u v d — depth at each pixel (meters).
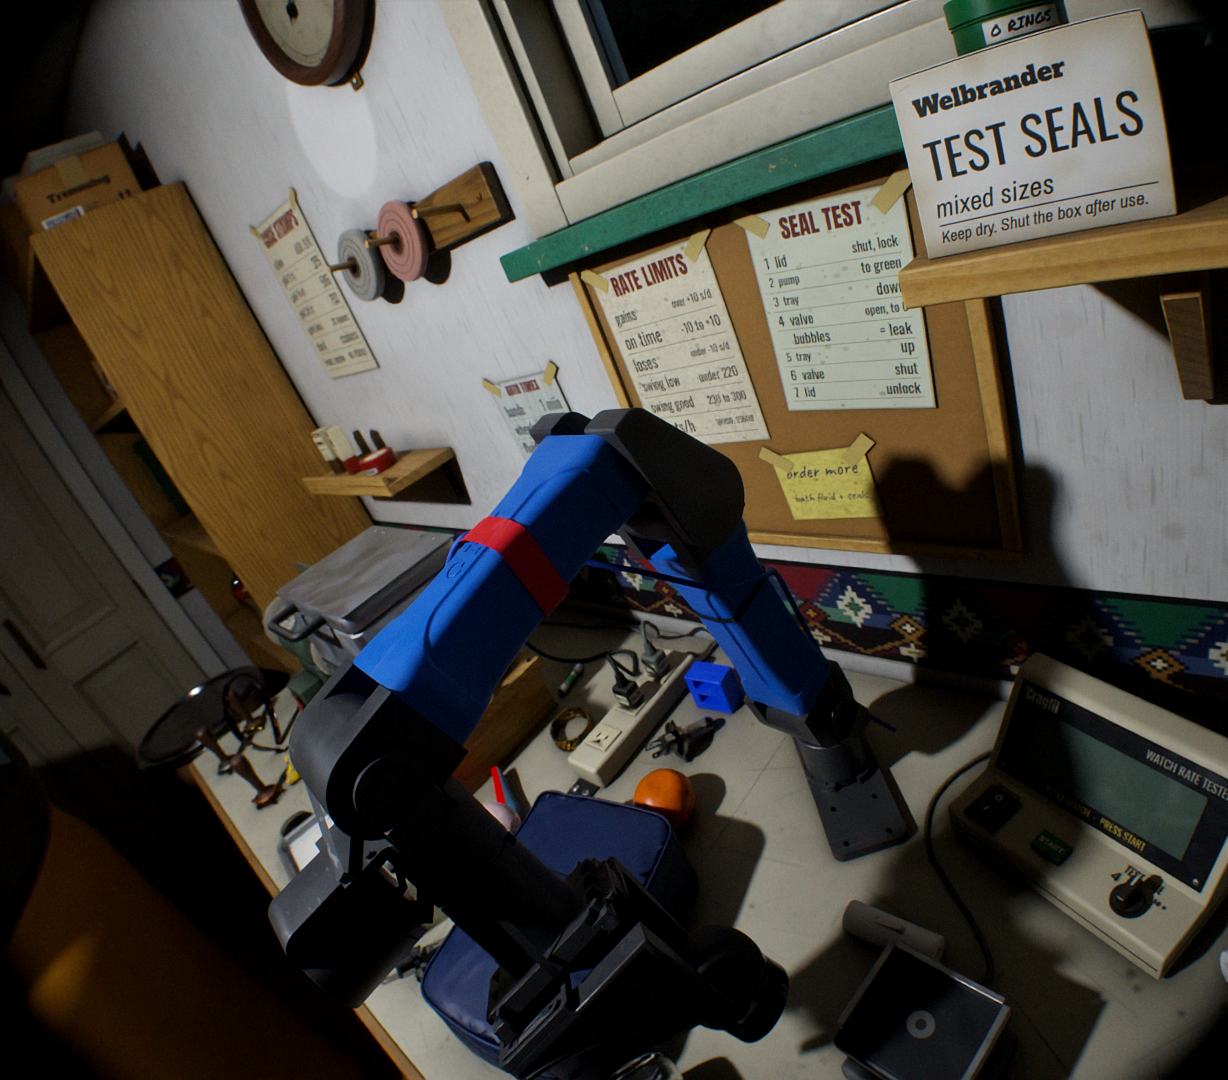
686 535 0.420
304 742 0.328
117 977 0.843
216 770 1.114
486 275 0.800
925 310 0.491
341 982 0.310
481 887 0.347
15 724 1.769
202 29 0.878
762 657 0.521
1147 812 0.430
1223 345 0.382
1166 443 0.438
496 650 0.358
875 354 0.534
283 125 0.887
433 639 0.334
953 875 0.527
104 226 1.097
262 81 0.859
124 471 1.843
